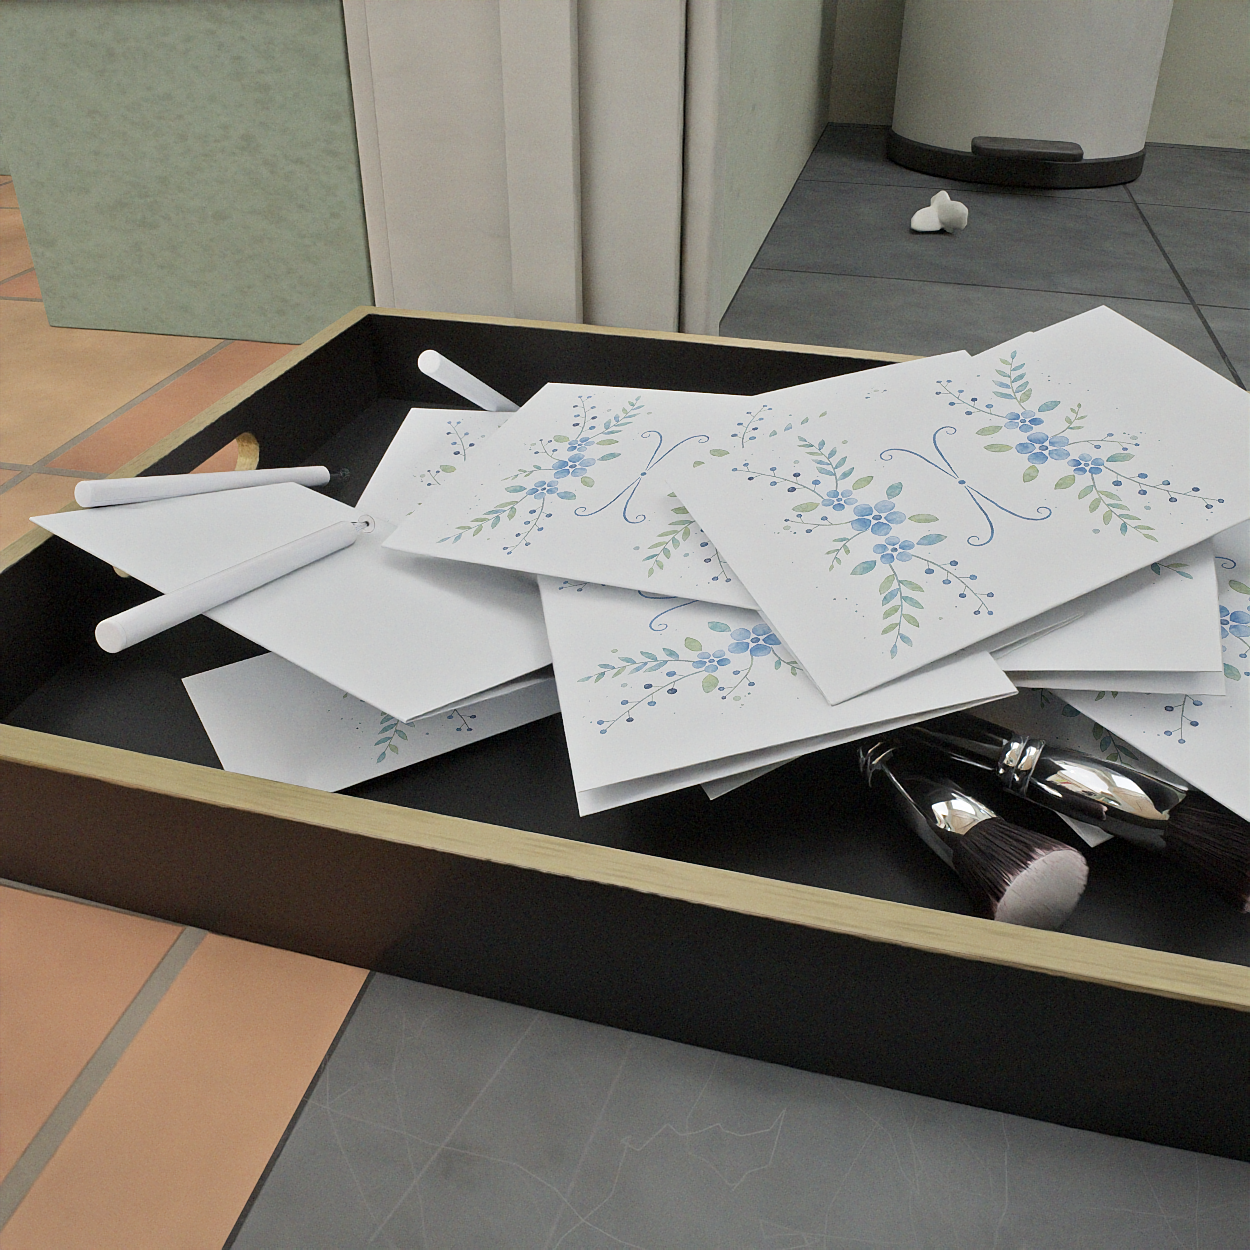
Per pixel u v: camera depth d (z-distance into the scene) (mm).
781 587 326
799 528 343
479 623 367
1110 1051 233
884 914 238
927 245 860
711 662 318
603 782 284
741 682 309
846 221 920
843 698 293
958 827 295
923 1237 229
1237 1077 228
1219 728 290
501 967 271
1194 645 290
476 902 261
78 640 396
